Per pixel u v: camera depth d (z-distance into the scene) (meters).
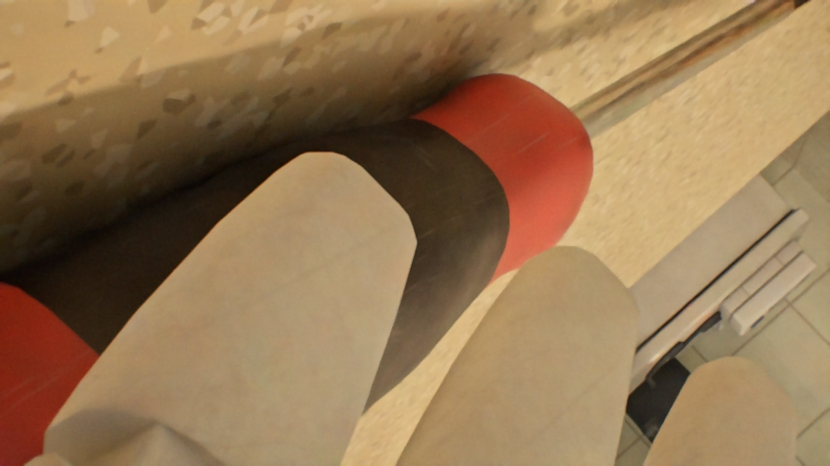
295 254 0.069
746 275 1.612
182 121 0.133
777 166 1.966
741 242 1.625
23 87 0.108
